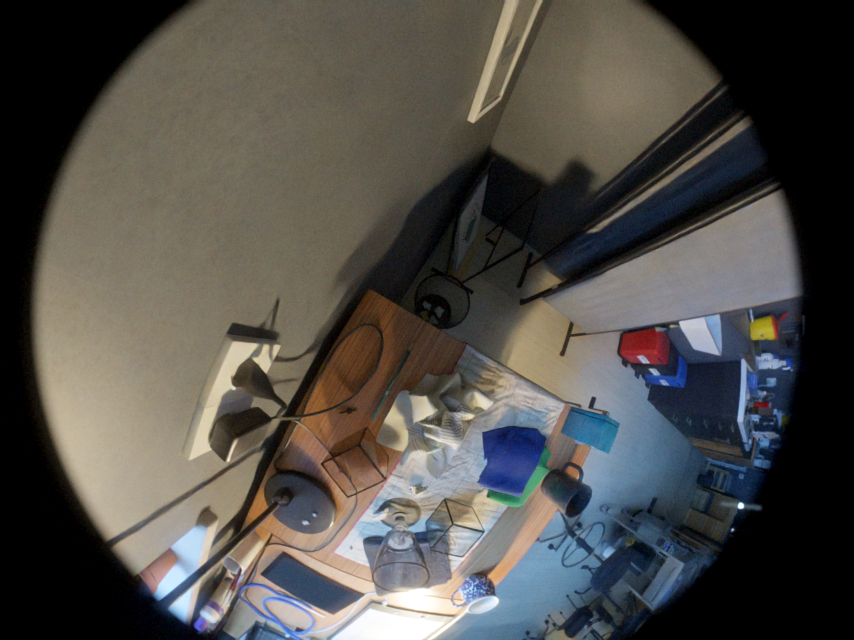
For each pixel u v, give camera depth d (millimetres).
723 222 161
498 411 357
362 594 225
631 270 499
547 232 1094
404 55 103
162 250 56
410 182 317
